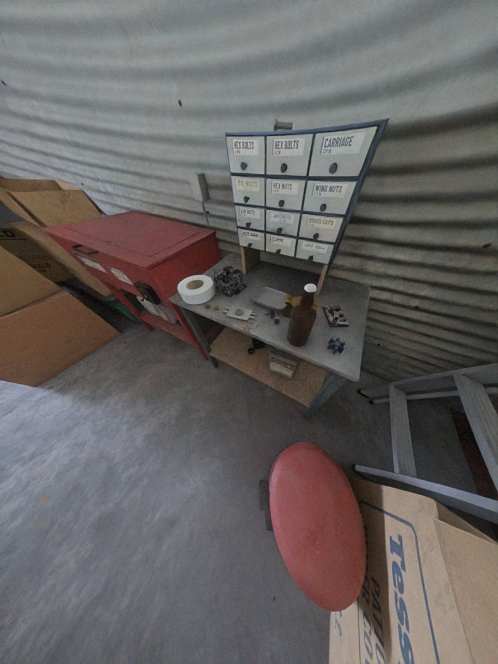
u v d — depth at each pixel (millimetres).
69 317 1245
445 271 672
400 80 469
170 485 896
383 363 1147
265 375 1006
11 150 1512
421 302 775
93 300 1849
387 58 467
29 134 1276
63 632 718
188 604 714
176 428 1053
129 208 1291
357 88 497
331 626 680
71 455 1005
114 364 1366
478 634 334
